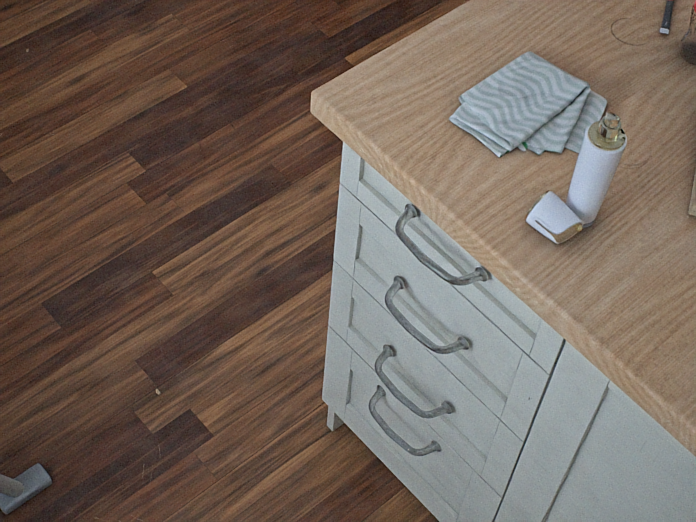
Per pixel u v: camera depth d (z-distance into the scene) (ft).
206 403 7.156
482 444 5.509
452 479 5.985
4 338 7.342
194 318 7.526
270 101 8.739
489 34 4.981
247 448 6.989
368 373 6.050
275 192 8.207
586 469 4.871
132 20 9.182
